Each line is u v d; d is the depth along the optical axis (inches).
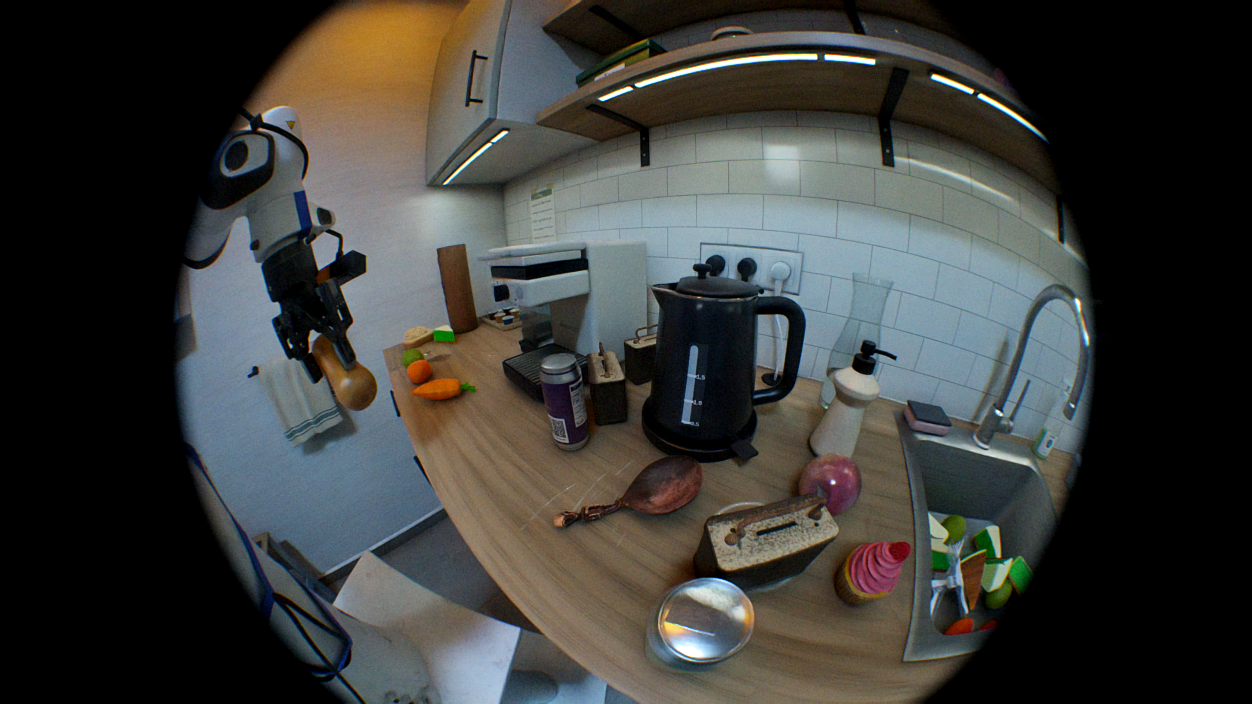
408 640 4.99
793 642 4.27
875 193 12.45
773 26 9.77
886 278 14.09
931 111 5.21
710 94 13.49
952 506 8.90
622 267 20.14
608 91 13.40
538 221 34.50
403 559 27.69
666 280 25.98
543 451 13.96
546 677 15.30
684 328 11.83
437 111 20.18
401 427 31.98
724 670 3.96
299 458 16.53
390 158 21.50
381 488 28.63
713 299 10.89
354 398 7.95
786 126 14.33
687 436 13.15
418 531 33.74
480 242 37.67
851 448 10.85
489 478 11.79
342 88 9.37
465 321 32.90
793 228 17.41
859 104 9.14
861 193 13.15
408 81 17.18
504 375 22.16
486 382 20.98
